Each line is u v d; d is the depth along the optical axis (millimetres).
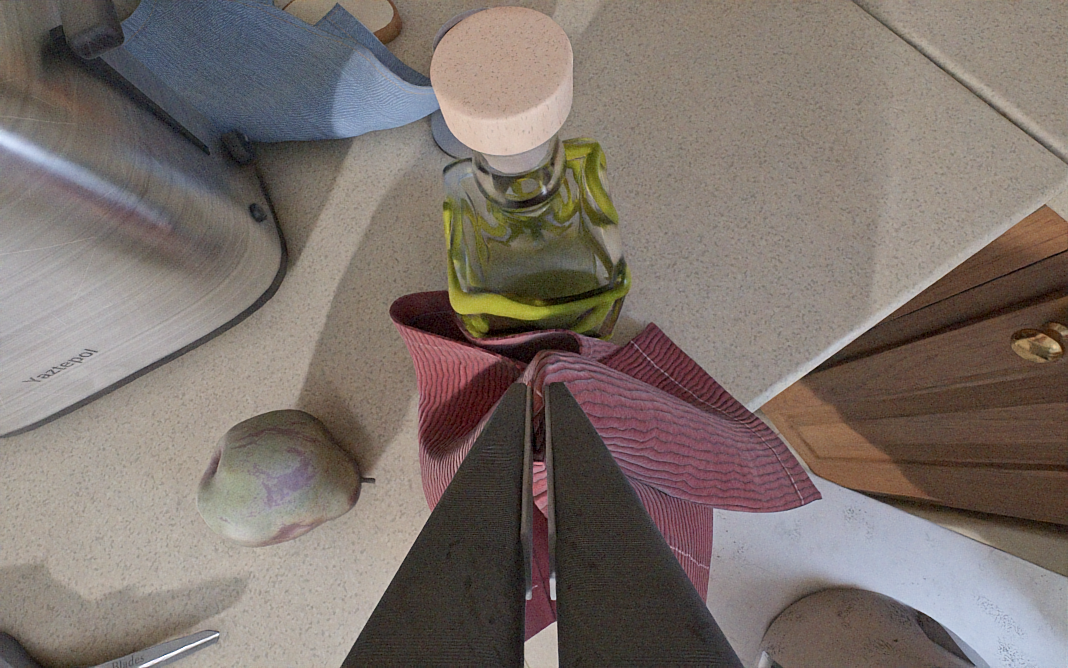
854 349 656
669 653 55
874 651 337
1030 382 441
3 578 299
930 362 524
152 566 290
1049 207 358
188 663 272
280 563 282
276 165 370
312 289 334
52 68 196
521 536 73
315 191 358
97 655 279
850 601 384
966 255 291
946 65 331
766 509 205
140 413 321
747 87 342
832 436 812
